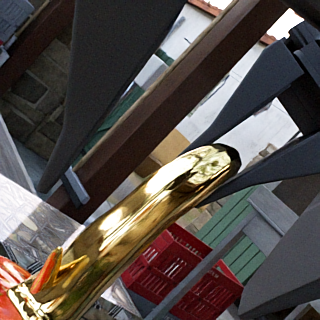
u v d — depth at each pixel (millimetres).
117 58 134
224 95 10110
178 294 2226
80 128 152
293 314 2538
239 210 5370
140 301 2547
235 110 295
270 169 294
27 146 4502
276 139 8757
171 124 2600
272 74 295
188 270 2565
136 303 2544
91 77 140
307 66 294
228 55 2548
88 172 2602
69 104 148
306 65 294
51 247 482
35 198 557
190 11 12357
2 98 4327
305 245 182
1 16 3602
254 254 5014
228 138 9448
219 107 10020
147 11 124
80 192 2464
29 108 4426
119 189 5808
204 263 2218
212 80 2575
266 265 193
